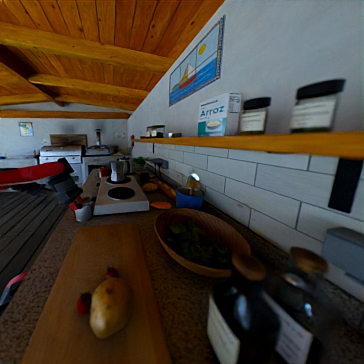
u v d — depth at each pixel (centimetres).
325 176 26.3
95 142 331.1
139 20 85.1
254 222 40.1
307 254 17.8
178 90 80.7
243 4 41.4
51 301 26.4
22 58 143.5
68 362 19.1
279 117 33.8
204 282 31.0
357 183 22.7
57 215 172.5
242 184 43.3
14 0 80.2
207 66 56.3
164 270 33.9
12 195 237.5
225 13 47.7
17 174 40.9
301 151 15.5
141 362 19.0
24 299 28.1
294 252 18.3
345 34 23.9
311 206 28.4
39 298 28.2
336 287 25.3
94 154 274.5
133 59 114.0
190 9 75.2
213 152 55.0
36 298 28.2
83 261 35.0
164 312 25.7
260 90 37.7
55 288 28.7
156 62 117.3
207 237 41.9
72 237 45.8
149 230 48.9
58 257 38.1
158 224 43.4
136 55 113.9
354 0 22.9
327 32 25.9
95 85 186.4
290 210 31.8
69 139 317.9
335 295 25.0
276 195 34.4
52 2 79.1
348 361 19.9
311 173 28.2
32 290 29.8
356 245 20.6
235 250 35.3
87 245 40.3
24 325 24.1
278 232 34.3
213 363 19.8
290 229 31.9
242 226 43.1
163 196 77.9
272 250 34.8
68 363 19.0
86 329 22.4
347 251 21.4
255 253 38.6
